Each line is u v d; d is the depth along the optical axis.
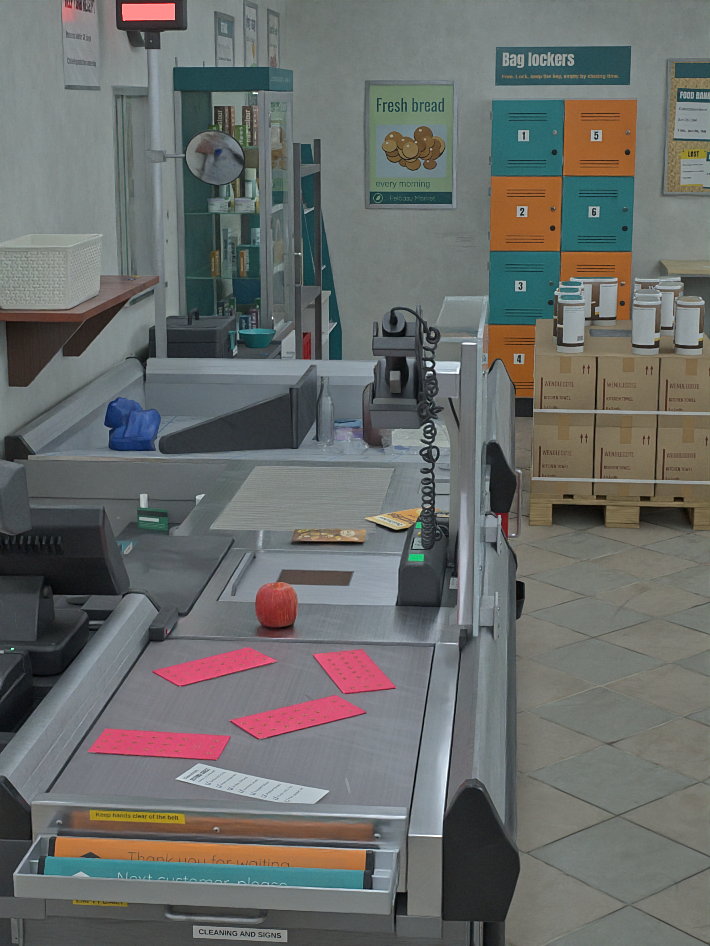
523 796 4.212
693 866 3.822
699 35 9.157
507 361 9.202
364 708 2.363
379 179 9.514
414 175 9.488
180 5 5.102
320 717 2.322
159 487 4.065
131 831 1.992
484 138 9.404
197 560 3.112
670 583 6.079
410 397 2.430
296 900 1.864
